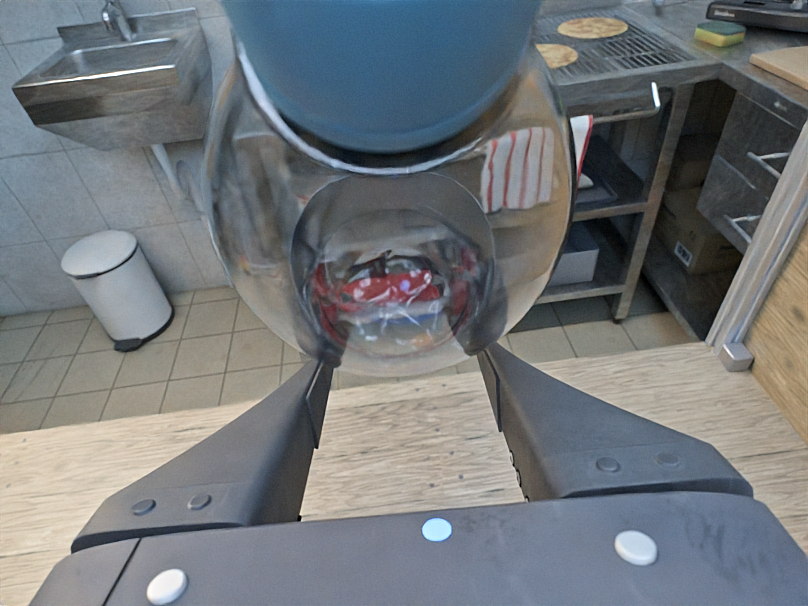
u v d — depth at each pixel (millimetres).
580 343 1741
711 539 79
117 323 1864
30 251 1957
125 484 670
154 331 1950
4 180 1760
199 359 1858
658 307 1829
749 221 1168
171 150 1749
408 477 639
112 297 1787
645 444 110
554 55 1285
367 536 87
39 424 1708
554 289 1673
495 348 178
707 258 1614
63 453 716
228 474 116
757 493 584
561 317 1839
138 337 1910
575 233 1781
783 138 1040
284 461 128
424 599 74
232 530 91
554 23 1552
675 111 1269
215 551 87
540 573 76
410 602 74
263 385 1739
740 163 1171
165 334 1973
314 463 666
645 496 88
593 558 77
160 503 109
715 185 1267
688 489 99
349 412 720
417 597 74
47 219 1874
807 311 593
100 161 1749
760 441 630
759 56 1124
